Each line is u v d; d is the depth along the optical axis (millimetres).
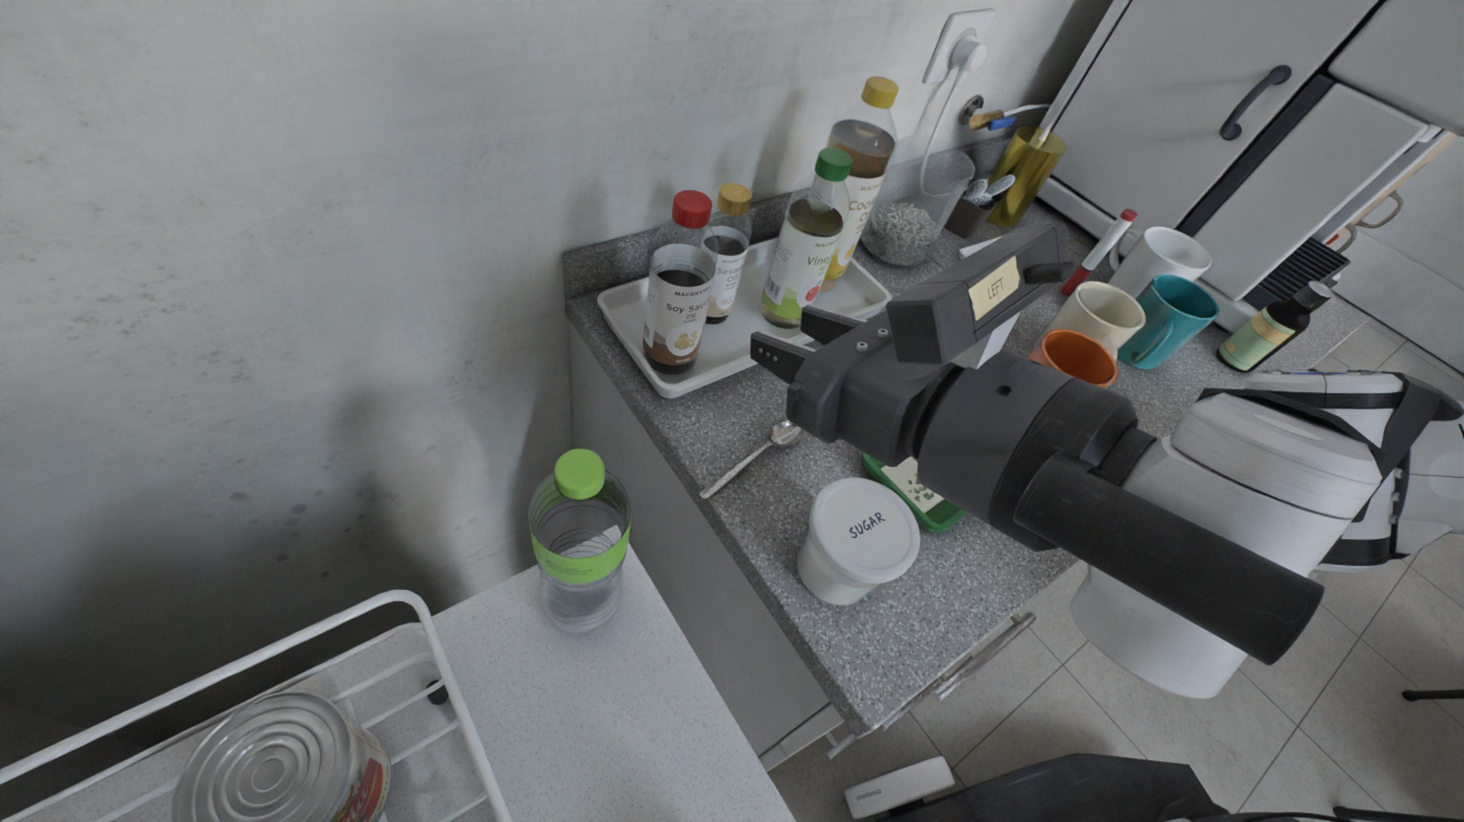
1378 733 1459
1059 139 899
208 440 611
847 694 497
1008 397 298
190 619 787
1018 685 1400
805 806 1192
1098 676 1441
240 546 742
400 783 417
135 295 480
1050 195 993
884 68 762
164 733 941
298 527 774
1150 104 839
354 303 591
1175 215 861
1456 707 1531
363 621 1029
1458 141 2244
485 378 767
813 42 670
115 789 393
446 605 1154
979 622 552
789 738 651
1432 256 2392
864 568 472
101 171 414
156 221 452
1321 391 400
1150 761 1173
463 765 428
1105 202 929
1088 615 291
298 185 488
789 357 389
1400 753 1437
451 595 1136
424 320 651
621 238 713
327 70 443
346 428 700
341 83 454
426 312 645
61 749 303
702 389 670
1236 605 217
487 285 664
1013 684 1400
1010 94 961
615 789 433
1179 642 261
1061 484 257
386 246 566
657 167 676
